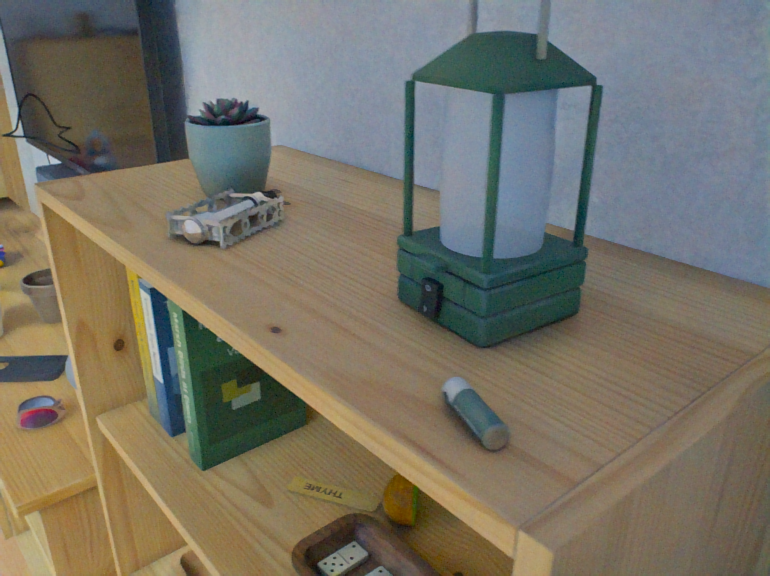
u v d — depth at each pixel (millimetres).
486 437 317
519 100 381
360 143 841
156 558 1049
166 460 819
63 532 1012
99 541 1058
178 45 1159
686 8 498
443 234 439
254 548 689
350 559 658
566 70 389
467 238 420
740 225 509
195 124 724
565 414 351
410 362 401
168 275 524
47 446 1063
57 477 994
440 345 420
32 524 1258
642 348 416
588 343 422
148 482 782
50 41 1464
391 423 344
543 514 284
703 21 492
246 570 663
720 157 508
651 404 360
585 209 427
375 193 740
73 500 1006
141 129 1189
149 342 828
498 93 359
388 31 750
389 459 339
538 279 421
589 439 331
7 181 3877
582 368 394
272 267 540
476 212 410
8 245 1915
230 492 767
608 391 371
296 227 632
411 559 639
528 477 305
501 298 407
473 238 418
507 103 381
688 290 498
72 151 1522
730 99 491
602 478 305
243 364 789
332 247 582
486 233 387
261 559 676
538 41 375
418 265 427
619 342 424
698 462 345
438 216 664
